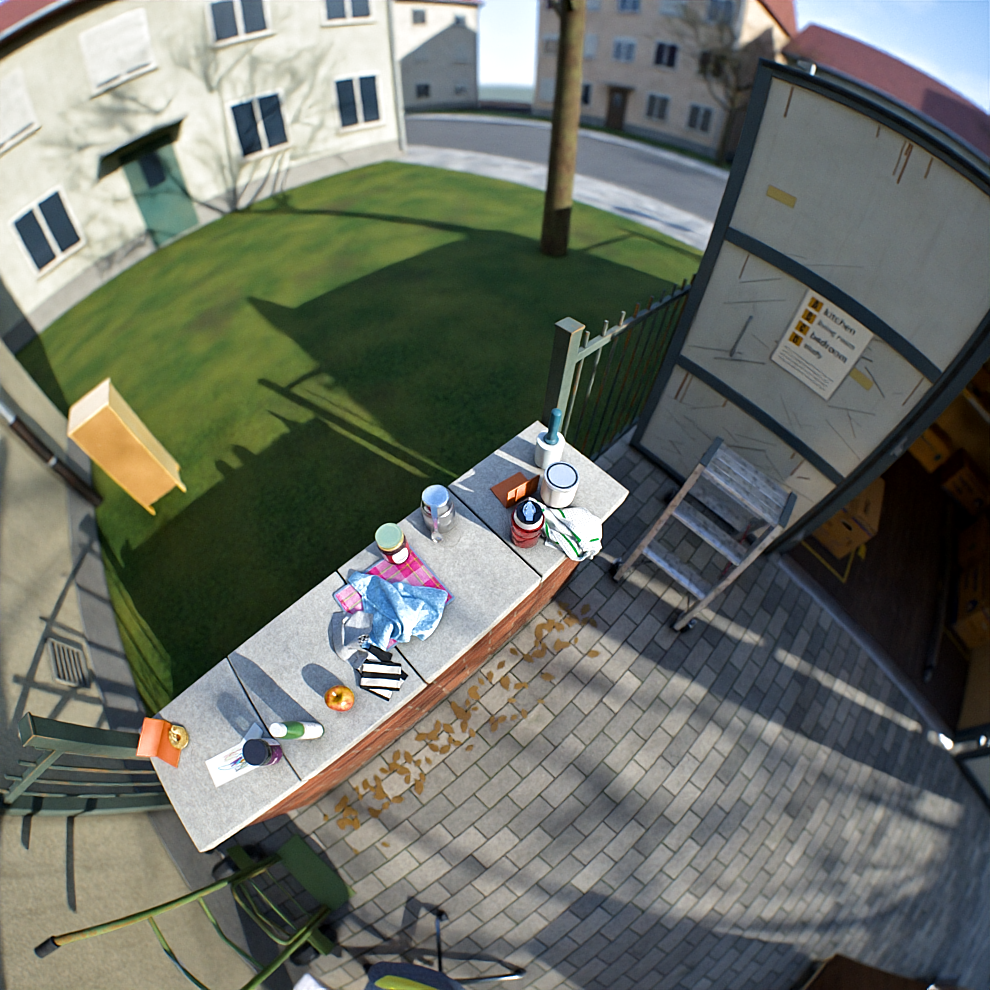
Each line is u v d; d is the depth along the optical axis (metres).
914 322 0.769
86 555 1.751
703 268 1.337
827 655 1.636
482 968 0.938
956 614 1.573
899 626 1.661
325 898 1.093
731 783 1.354
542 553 1.125
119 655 1.555
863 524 1.674
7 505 1.135
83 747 0.563
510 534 1.126
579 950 0.976
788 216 0.934
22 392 1.587
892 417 1.019
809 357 1.204
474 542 1.144
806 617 1.767
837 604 1.787
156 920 0.556
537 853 1.256
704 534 1.475
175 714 0.830
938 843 0.788
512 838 1.297
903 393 0.935
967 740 1.034
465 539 1.149
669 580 1.924
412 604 0.997
